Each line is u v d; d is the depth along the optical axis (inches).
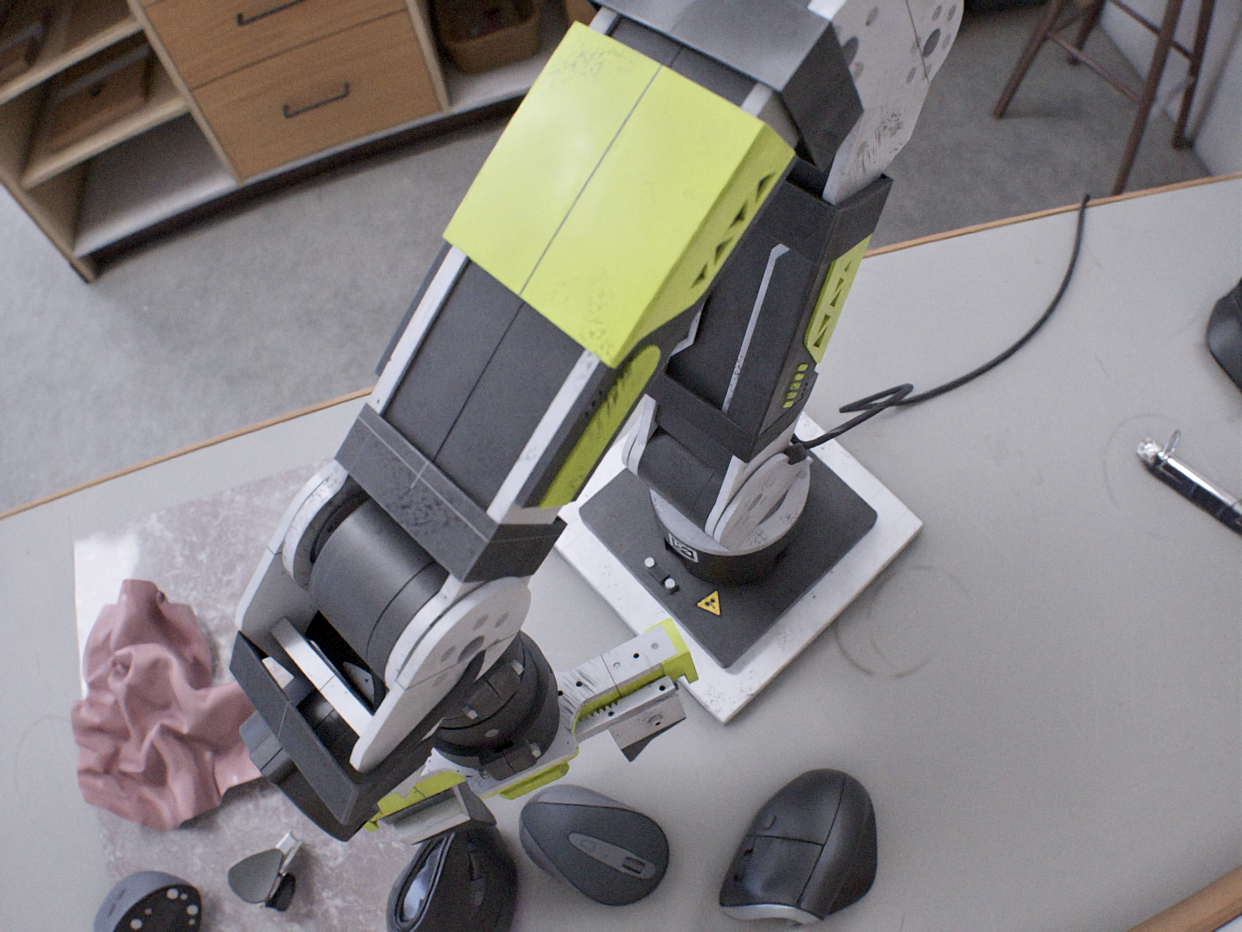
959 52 79.33
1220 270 26.97
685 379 16.73
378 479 10.71
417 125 76.81
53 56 55.16
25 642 24.61
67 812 22.23
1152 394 25.29
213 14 56.77
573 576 24.47
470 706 12.89
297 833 21.91
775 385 14.95
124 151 77.19
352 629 10.74
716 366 15.95
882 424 25.59
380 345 70.01
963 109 76.10
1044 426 25.17
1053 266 27.38
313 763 11.04
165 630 23.55
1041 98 76.43
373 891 21.20
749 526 19.80
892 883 20.49
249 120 67.35
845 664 22.95
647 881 20.46
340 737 12.27
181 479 26.59
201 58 59.90
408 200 75.91
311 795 11.85
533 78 74.57
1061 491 24.32
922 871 20.54
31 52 55.25
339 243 74.68
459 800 16.98
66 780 22.66
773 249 13.43
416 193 76.16
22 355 73.82
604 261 9.45
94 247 72.71
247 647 11.67
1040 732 21.67
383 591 10.50
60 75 69.22
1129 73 77.76
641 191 9.27
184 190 73.53
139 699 21.63
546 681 15.19
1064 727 21.64
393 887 20.12
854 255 13.71
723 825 21.51
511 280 9.93
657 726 17.44
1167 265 27.16
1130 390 25.41
